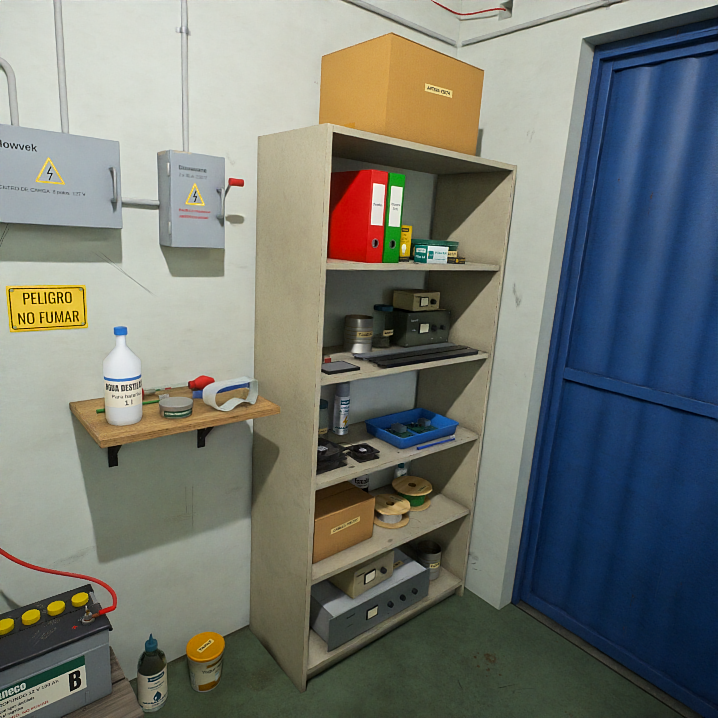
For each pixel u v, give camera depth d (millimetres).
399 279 2032
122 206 1347
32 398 1311
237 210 1548
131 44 1280
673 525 1669
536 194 1778
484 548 2109
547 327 1851
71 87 1222
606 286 1755
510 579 2090
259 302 1606
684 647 1682
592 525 1879
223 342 1612
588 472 1878
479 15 1878
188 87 1386
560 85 1676
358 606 1763
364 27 1688
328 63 1544
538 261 1798
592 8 1568
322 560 1683
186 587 1720
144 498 1559
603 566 1870
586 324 1821
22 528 1362
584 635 1931
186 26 1336
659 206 1606
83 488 1439
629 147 1655
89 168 1196
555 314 1857
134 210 1367
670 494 1670
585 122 1708
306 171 1350
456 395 2052
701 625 1635
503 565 2044
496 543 2060
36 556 1399
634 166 1656
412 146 1453
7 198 1111
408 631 1942
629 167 1664
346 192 1507
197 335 1553
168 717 1546
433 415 2055
